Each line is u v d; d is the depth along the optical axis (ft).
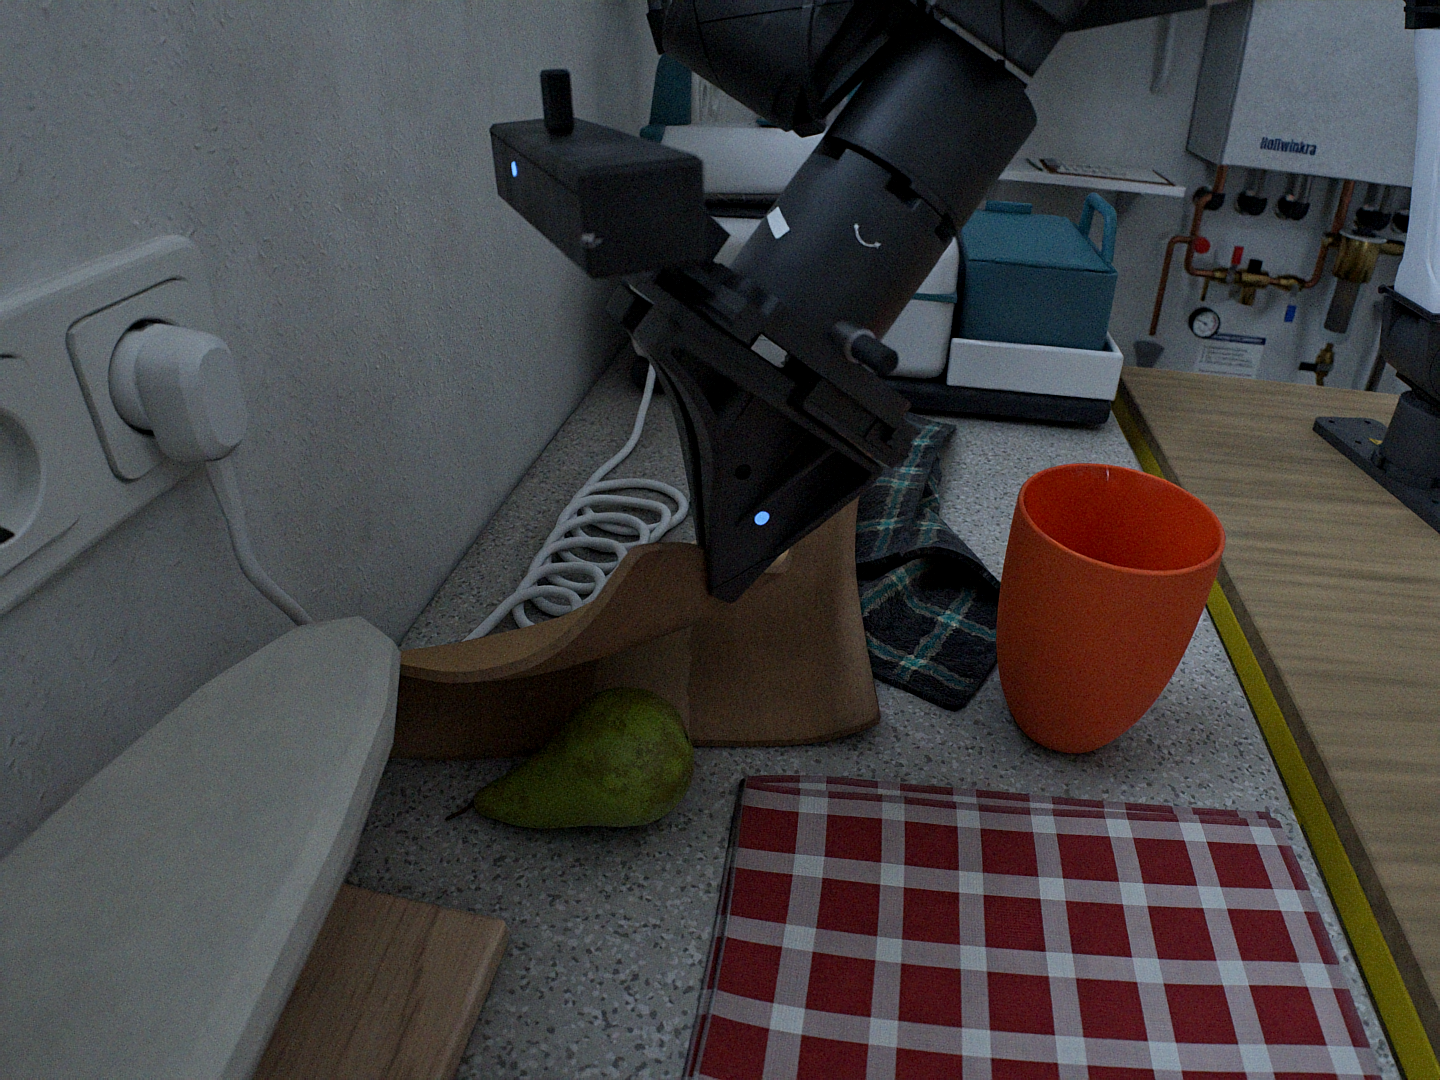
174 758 0.753
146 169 0.845
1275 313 5.749
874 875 1.066
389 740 0.851
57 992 0.543
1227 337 5.899
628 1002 0.933
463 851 1.110
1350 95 4.373
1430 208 1.682
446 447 1.650
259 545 1.113
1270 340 5.853
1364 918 1.073
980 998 0.918
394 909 0.977
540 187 0.727
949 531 1.659
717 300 0.811
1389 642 1.488
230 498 0.914
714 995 0.932
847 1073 0.844
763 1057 0.858
